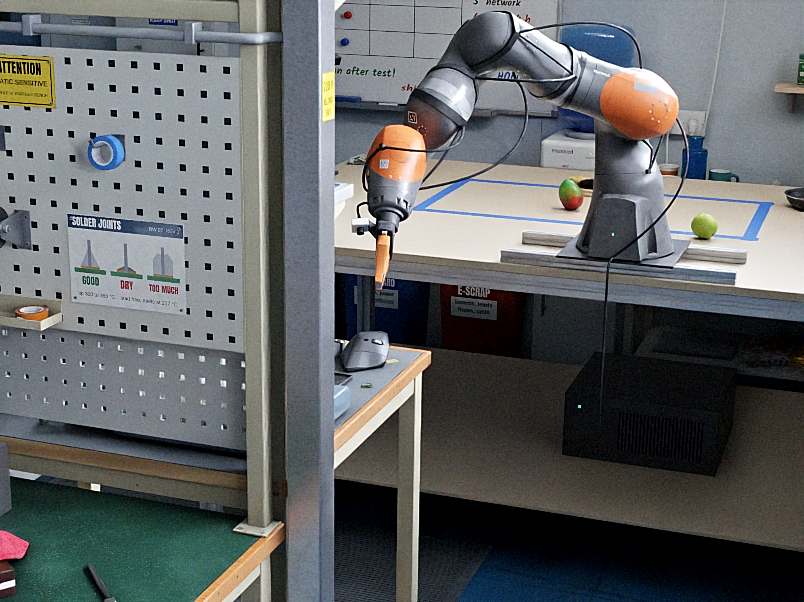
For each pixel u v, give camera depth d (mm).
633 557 3938
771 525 3597
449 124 3100
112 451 2412
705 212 4087
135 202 2205
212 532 2271
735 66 5042
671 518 3630
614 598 3705
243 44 2075
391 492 4345
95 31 2127
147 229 2209
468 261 3517
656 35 5109
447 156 5501
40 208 2269
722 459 4018
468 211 4058
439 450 4055
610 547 3996
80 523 2297
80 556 2183
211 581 2109
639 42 5136
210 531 2275
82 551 2200
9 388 2452
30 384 2434
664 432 3911
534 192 4332
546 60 3219
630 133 3342
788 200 4162
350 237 3729
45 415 2440
